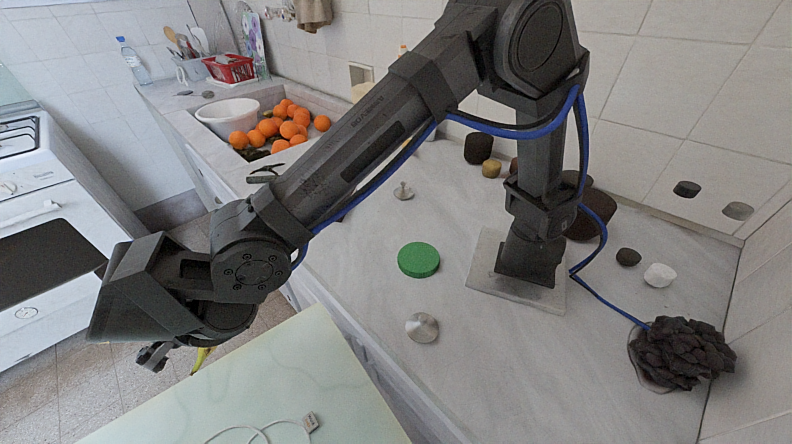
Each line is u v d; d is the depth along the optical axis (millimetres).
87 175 1302
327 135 229
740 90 460
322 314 661
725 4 431
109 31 1441
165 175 1896
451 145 909
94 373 1327
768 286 386
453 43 200
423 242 567
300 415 512
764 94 445
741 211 397
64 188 1096
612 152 629
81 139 1552
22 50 1293
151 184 1867
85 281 1284
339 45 1112
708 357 319
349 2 968
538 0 184
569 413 358
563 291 474
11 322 1176
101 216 1214
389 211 671
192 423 508
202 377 566
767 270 412
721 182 528
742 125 477
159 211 1964
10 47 1268
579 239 566
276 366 577
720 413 318
